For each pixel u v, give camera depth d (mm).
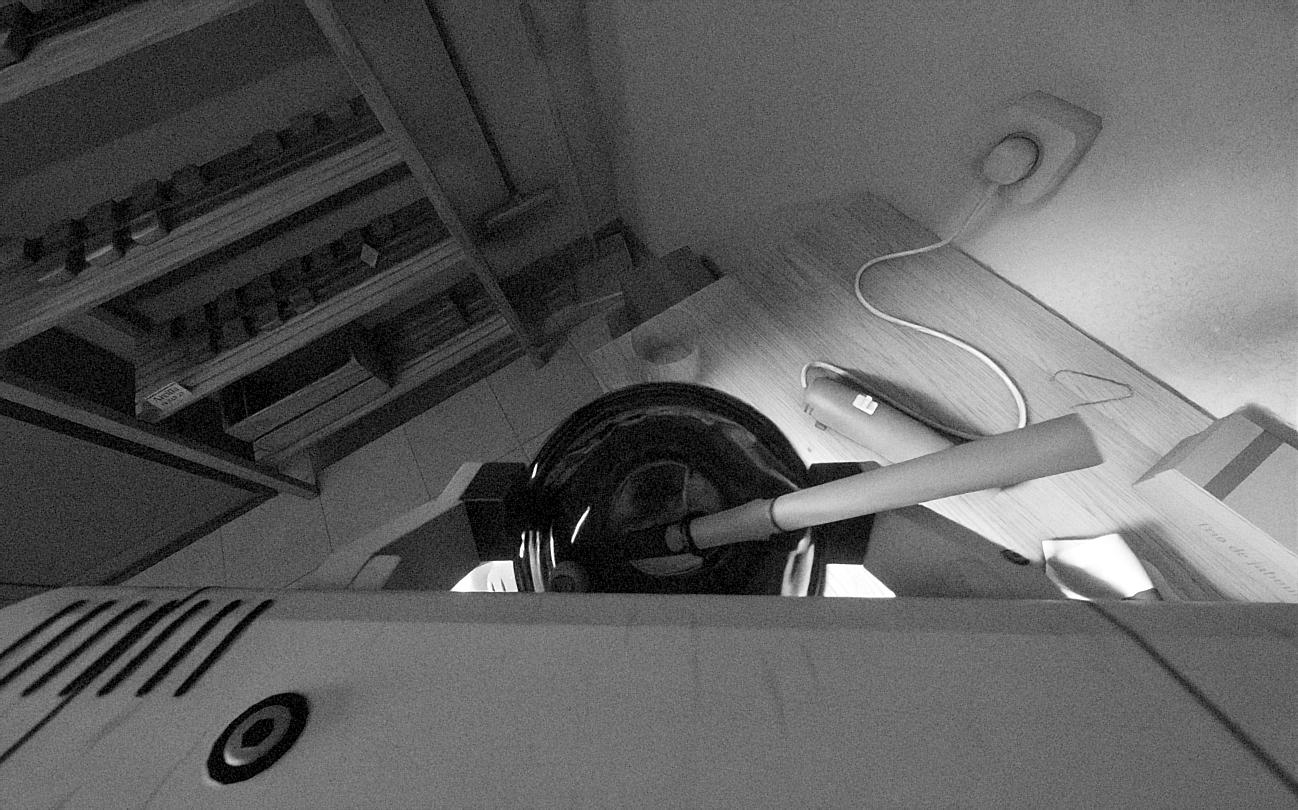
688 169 1161
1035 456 53
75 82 858
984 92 510
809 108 731
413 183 1308
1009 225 562
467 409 1558
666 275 1211
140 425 1009
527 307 1744
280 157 971
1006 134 481
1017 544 444
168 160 1003
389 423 1573
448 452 1488
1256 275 405
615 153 1517
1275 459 401
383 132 968
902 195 669
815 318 598
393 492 1445
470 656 52
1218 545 415
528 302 1755
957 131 556
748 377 570
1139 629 52
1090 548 405
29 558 1171
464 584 132
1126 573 380
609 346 620
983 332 557
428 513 89
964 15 488
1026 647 51
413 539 85
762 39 739
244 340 1110
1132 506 446
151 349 1149
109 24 673
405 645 54
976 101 522
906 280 608
